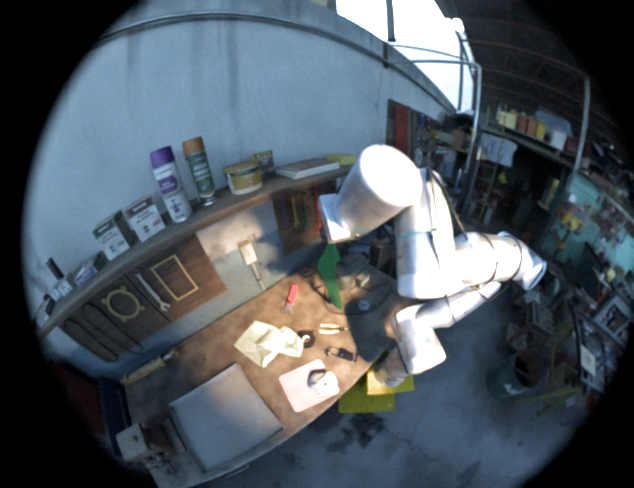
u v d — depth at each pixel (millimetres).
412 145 1127
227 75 348
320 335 714
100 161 177
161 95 239
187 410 341
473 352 1173
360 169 199
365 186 202
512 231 2937
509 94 2812
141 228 273
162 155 250
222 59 298
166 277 483
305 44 431
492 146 2135
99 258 204
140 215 264
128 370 355
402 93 1012
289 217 834
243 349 631
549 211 1792
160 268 454
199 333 659
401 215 261
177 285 529
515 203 3397
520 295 1323
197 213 384
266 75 436
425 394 973
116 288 313
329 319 781
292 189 513
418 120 1323
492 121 2118
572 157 1149
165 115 286
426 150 1752
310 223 924
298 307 834
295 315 797
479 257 217
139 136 254
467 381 963
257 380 528
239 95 422
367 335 707
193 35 171
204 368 523
